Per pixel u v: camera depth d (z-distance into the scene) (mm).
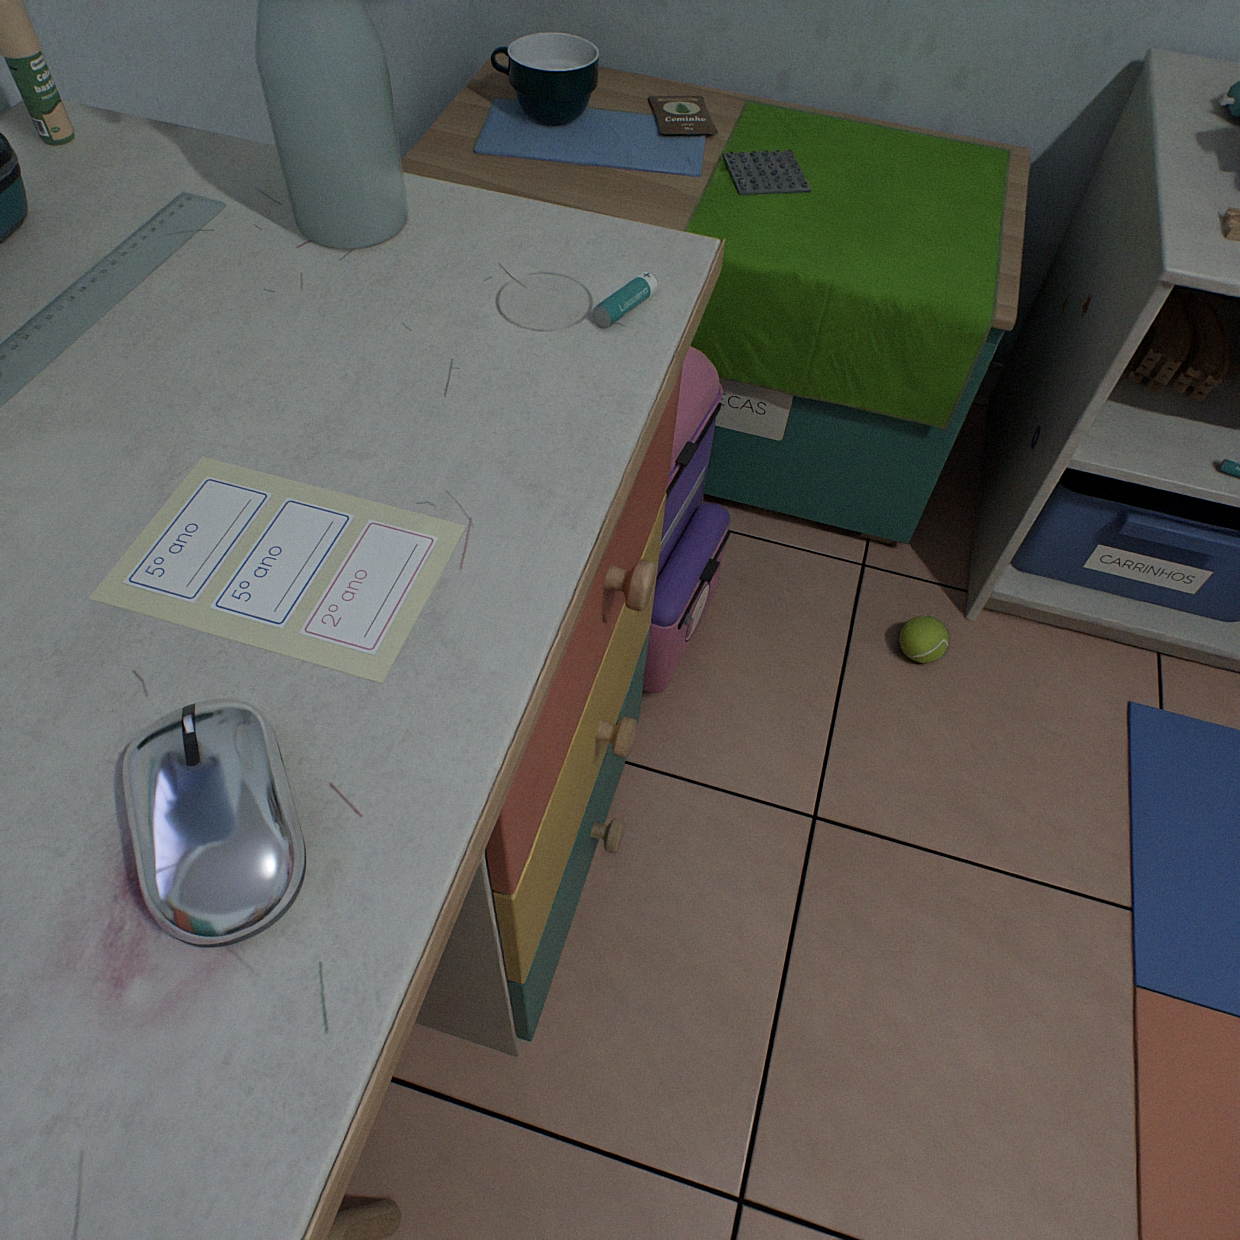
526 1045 1023
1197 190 1003
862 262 1141
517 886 623
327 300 588
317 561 466
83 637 436
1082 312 1191
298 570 462
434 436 522
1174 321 1213
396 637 443
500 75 1376
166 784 367
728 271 1143
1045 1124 1001
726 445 1380
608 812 1186
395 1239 917
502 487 502
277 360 553
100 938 358
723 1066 1020
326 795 396
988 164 1289
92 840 380
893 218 1200
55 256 602
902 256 1152
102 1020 341
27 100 652
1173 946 1112
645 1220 935
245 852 355
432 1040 1022
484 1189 944
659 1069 1015
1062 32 1235
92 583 454
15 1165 314
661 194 1210
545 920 799
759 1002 1060
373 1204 882
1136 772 1246
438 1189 943
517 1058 1015
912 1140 987
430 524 484
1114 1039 1054
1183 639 1299
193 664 430
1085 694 1322
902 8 1266
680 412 1036
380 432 522
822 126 1329
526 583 466
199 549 467
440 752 410
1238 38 1187
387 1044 341
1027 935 1119
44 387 531
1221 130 1083
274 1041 339
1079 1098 1017
